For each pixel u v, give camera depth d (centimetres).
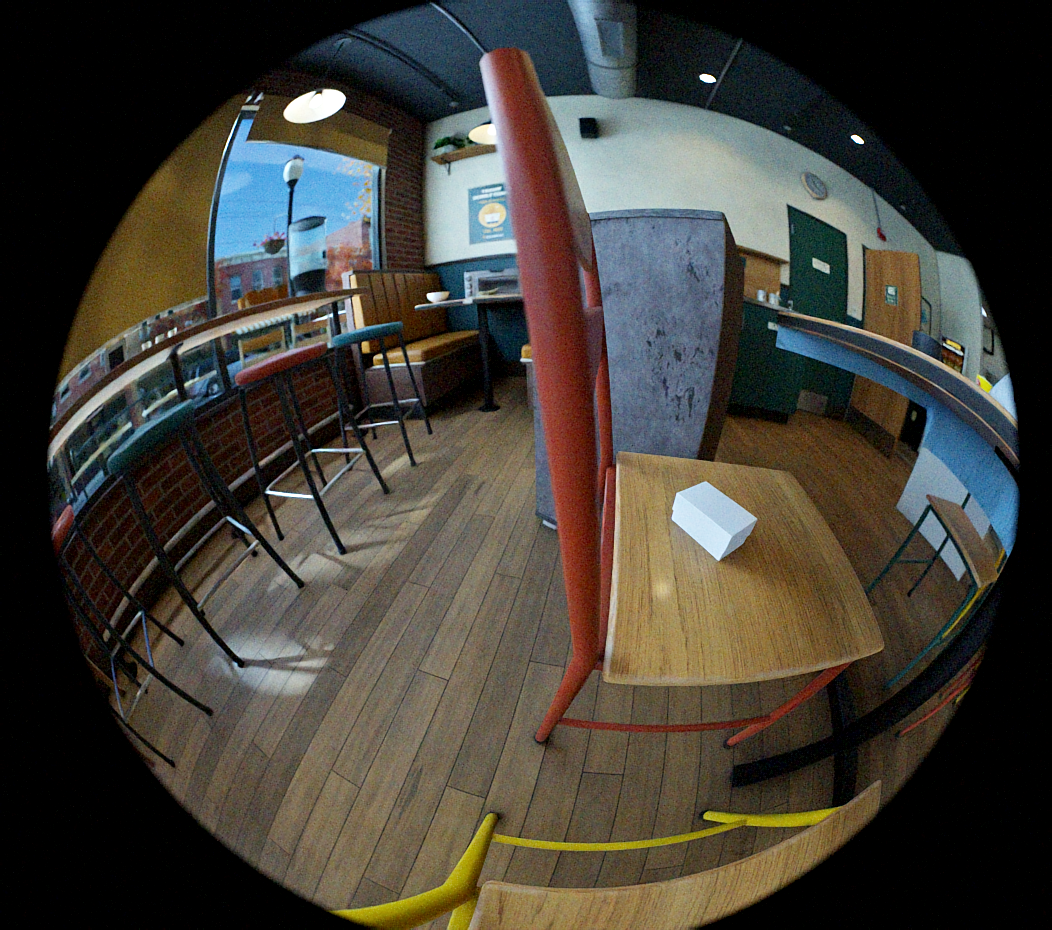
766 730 36.4
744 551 29.9
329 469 141.3
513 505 113.8
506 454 147.9
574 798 33.6
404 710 49.5
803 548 28.5
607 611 27.2
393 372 178.8
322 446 167.4
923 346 17.2
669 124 110.6
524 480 128.1
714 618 23.2
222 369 89.7
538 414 81.7
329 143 73.3
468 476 131.8
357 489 124.7
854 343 21.1
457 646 65.5
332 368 87.0
